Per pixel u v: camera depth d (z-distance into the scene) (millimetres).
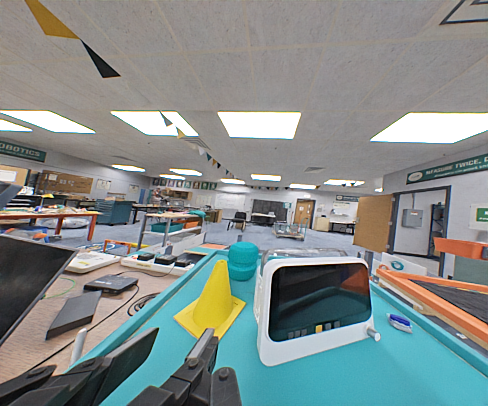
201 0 762
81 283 392
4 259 281
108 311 308
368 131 1759
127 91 1484
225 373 57
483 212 1634
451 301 245
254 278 261
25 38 1050
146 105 1681
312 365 121
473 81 1042
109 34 969
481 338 171
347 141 2041
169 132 2292
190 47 1000
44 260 270
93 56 913
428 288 286
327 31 840
